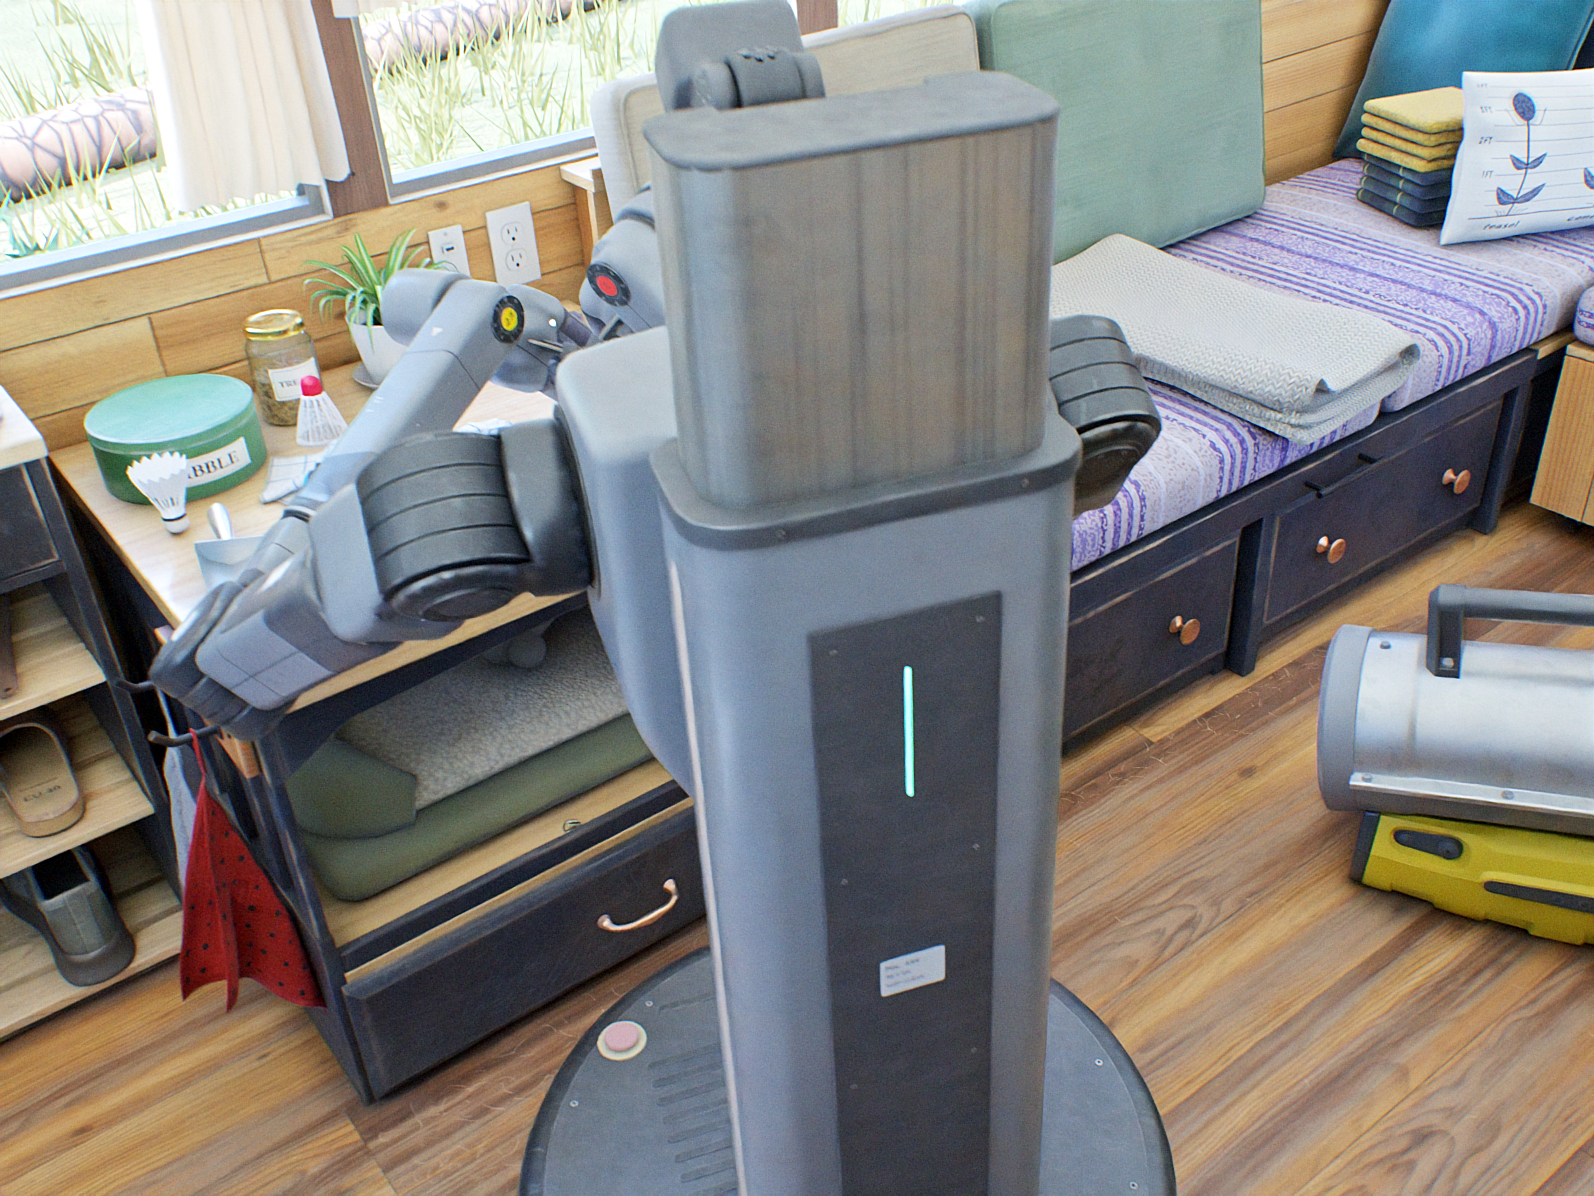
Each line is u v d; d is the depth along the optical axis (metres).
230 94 1.842
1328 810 2.117
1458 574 2.608
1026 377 0.829
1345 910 1.955
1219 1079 1.741
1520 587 2.565
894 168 0.742
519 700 1.923
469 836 1.801
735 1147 1.171
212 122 1.833
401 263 2.094
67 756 1.889
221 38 1.807
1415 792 1.813
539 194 2.179
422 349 1.426
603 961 1.884
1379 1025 1.796
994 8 2.332
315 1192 1.675
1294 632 2.485
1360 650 1.878
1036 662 0.914
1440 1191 1.609
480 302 1.442
